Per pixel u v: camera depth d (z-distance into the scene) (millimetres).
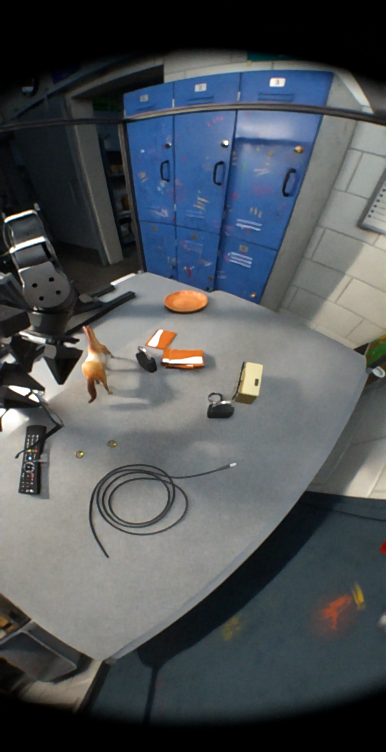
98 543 384
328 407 581
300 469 491
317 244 972
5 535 371
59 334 329
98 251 2081
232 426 549
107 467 486
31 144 900
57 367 339
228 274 1080
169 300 793
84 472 476
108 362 644
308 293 1298
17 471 463
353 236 810
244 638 245
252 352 676
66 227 1953
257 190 588
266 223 707
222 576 358
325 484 674
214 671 172
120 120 270
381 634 109
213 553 387
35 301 232
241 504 448
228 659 197
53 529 396
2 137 870
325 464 802
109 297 821
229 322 745
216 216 791
